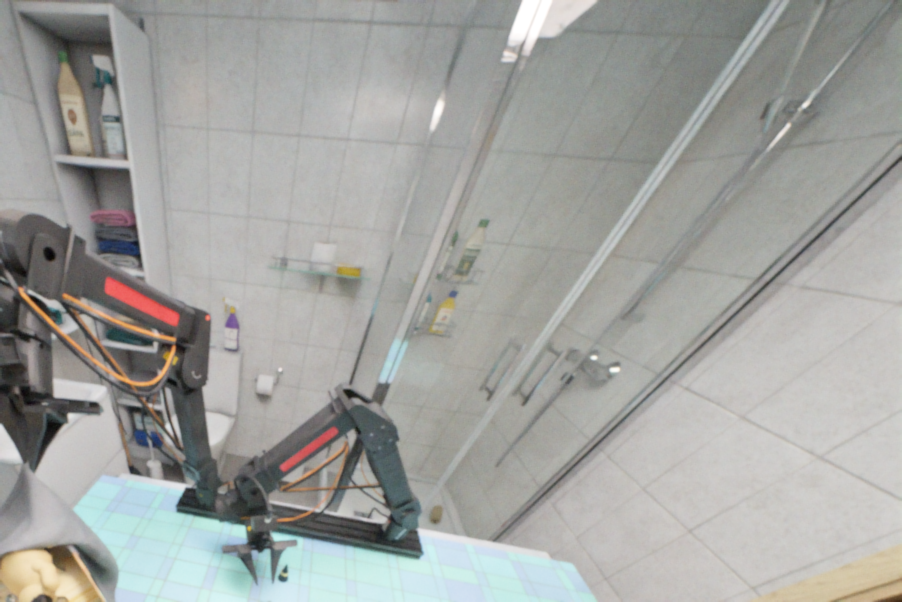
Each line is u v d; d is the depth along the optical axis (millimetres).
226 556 773
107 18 1011
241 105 1238
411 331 1020
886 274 647
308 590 721
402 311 1003
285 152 1302
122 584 699
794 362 745
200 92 1236
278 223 1461
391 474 621
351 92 1164
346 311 1651
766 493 746
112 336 1759
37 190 1235
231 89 1216
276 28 1102
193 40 1154
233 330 1716
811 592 649
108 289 389
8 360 302
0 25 1002
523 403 1067
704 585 818
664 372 961
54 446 1040
